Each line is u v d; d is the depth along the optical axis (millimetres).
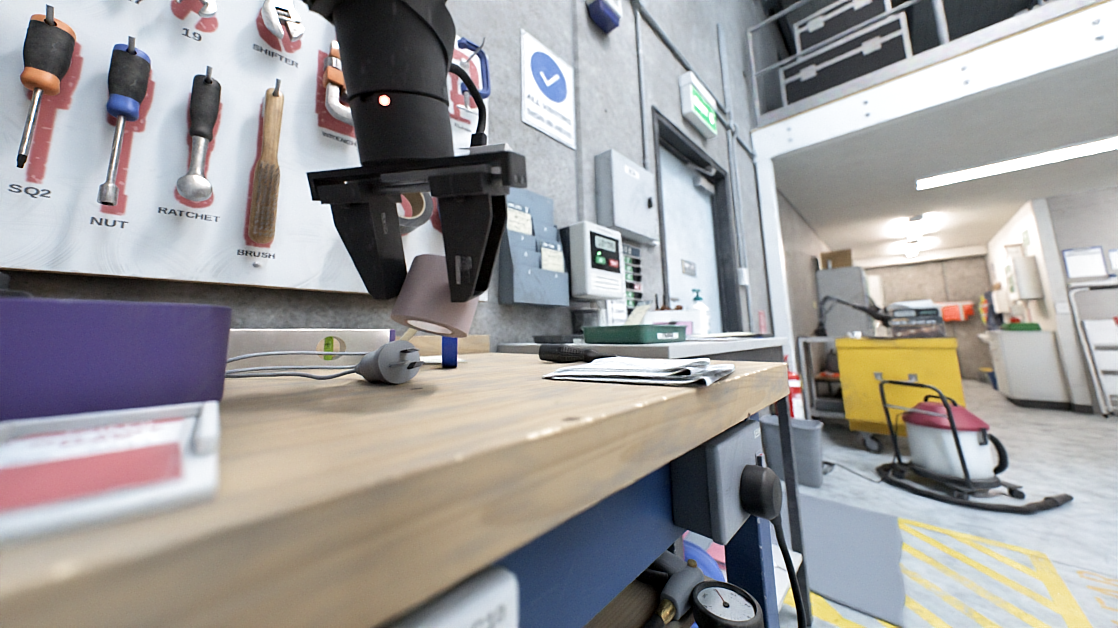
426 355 733
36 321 151
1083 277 3669
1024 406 3920
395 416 170
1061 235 3783
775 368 391
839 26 2944
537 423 152
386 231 246
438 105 209
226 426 156
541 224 1026
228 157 535
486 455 119
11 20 410
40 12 426
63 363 155
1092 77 2027
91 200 437
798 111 2775
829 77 2938
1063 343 3708
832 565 1323
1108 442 2691
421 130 203
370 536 92
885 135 2594
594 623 351
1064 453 2472
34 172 410
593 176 1279
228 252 522
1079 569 1287
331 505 87
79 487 80
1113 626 1040
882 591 1182
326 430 146
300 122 607
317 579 83
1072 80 2049
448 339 410
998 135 2620
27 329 150
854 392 2568
